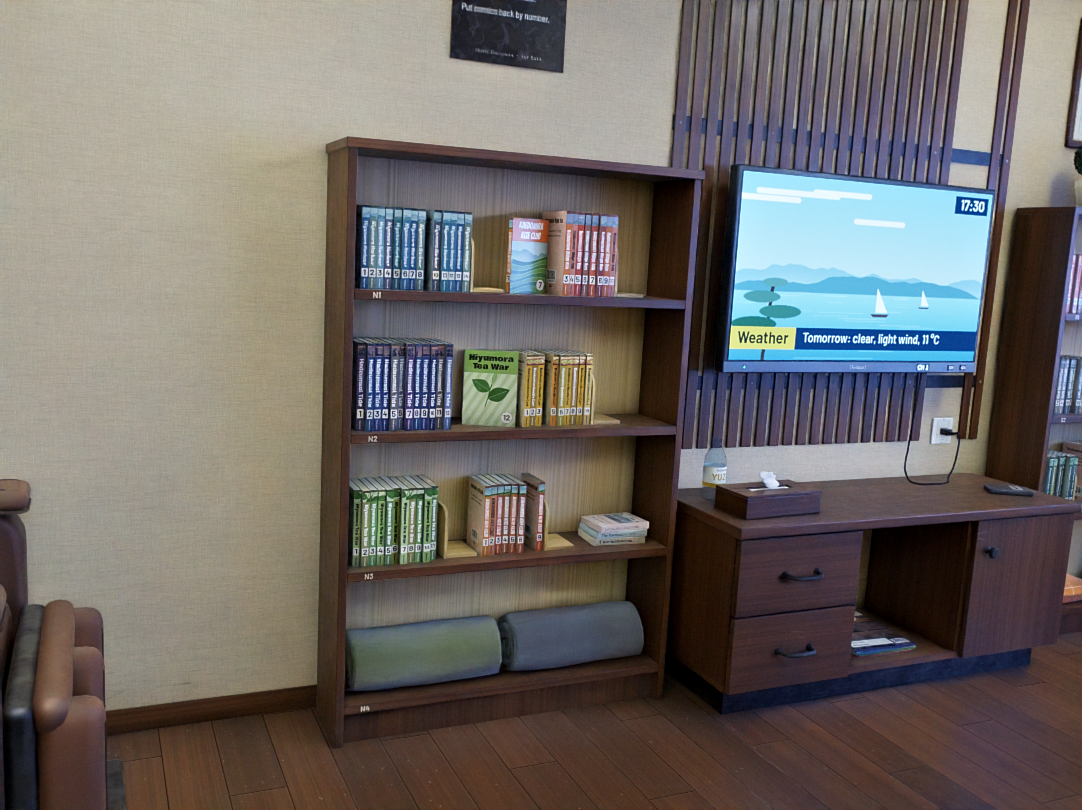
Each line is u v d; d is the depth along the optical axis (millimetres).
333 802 2094
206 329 2270
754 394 2900
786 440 2973
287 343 2348
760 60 2729
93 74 2097
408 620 2554
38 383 2149
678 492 2784
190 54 2165
